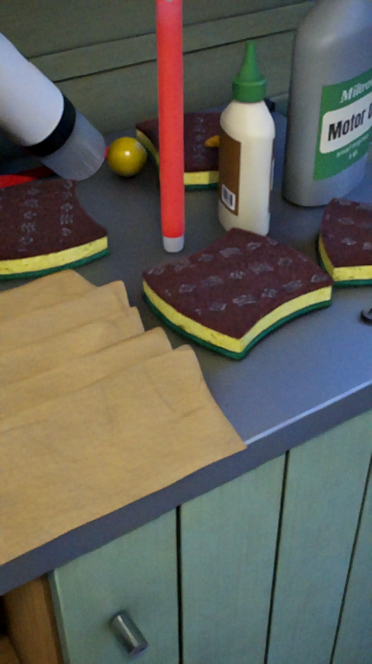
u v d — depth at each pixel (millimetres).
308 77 715
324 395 575
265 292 634
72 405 531
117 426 542
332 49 697
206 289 639
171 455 527
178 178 683
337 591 773
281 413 560
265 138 684
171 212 701
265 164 699
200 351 616
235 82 676
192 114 911
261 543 638
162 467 519
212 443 536
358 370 597
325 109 730
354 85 737
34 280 695
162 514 540
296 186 784
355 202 751
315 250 731
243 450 539
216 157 829
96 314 625
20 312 655
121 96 931
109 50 888
